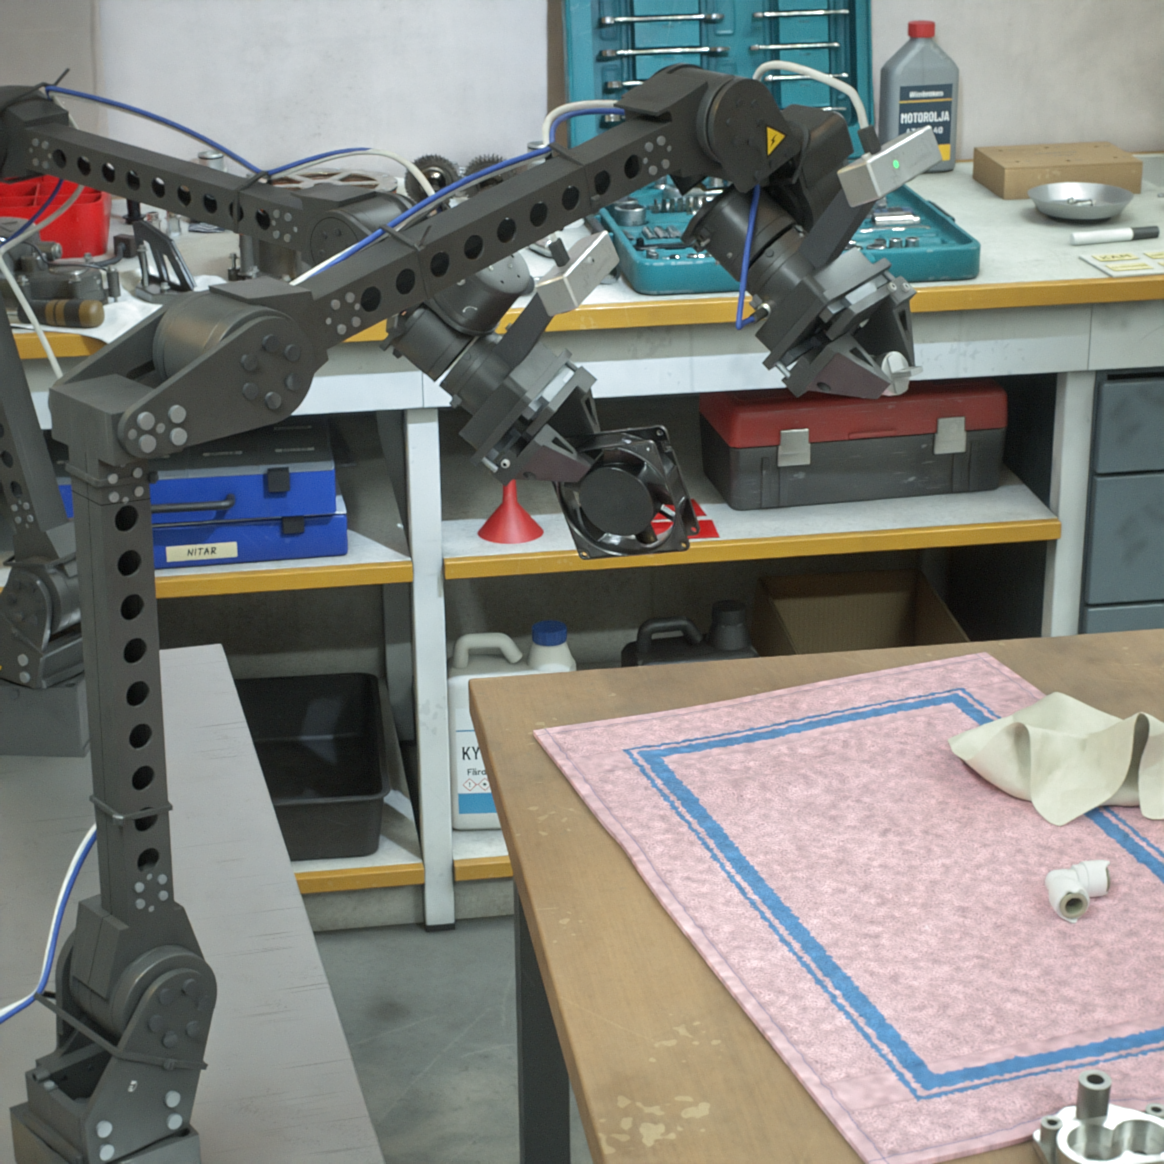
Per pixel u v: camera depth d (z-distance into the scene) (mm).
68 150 1961
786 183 1677
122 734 1449
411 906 3478
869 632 3858
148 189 1921
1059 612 3436
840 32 3700
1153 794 1784
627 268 3208
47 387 3082
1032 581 3636
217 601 3922
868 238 3318
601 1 3639
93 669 1449
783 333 1664
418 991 3317
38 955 1866
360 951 3417
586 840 1770
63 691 2165
